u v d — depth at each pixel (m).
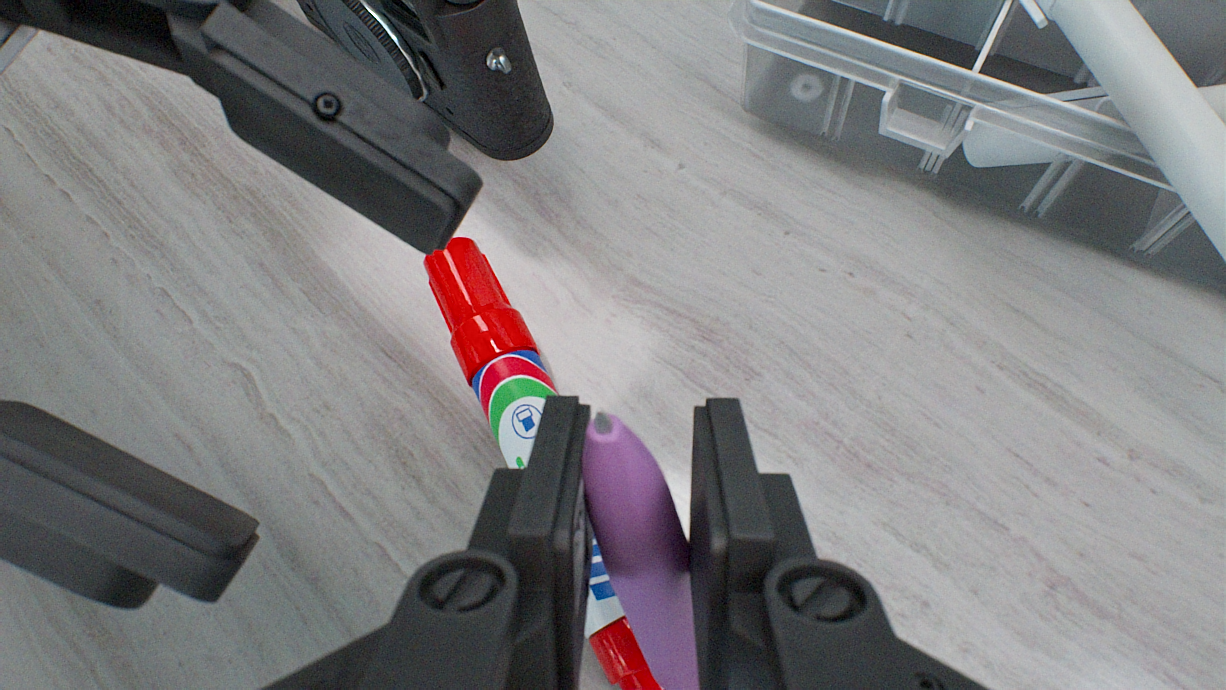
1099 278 0.232
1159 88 0.175
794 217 0.254
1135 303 0.228
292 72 0.100
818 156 0.261
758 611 0.086
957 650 0.200
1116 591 0.200
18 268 0.290
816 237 0.250
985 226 0.244
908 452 0.221
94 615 0.235
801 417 0.229
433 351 0.253
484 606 0.079
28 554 0.091
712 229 0.256
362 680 0.070
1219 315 0.223
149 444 0.254
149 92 0.315
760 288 0.246
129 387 0.264
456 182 0.106
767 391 0.233
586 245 0.260
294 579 0.231
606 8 0.299
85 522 0.087
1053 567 0.204
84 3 0.114
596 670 0.210
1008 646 0.199
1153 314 0.226
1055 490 0.211
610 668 0.192
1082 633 0.198
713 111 0.274
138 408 0.260
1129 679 0.192
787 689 0.069
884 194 0.253
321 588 0.229
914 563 0.209
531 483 0.097
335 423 0.248
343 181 0.118
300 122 0.103
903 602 0.206
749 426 0.230
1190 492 0.207
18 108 0.322
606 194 0.267
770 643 0.077
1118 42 0.182
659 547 0.113
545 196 0.270
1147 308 0.227
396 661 0.072
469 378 0.229
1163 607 0.197
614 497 0.102
